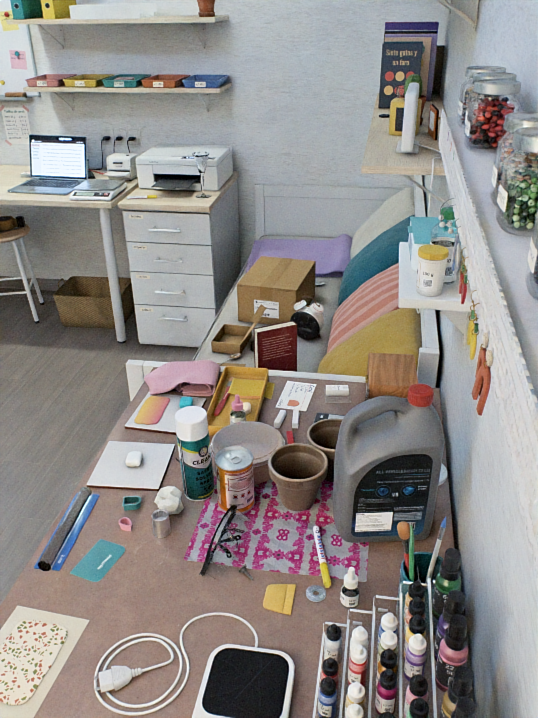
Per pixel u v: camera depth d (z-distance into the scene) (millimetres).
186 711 949
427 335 1809
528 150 534
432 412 1126
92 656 1029
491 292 464
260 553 1208
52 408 2984
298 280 2648
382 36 3171
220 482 1273
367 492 1155
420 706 751
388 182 3490
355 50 3219
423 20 3110
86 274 4054
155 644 1046
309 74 3305
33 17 3213
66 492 2488
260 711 926
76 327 3688
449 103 2140
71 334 3615
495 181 627
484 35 1390
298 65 3294
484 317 487
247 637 1054
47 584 1154
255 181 3606
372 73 3255
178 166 3205
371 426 1156
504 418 388
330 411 1604
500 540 873
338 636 967
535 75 857
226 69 3359
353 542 1217
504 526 854
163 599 1122
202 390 1680
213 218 3138
